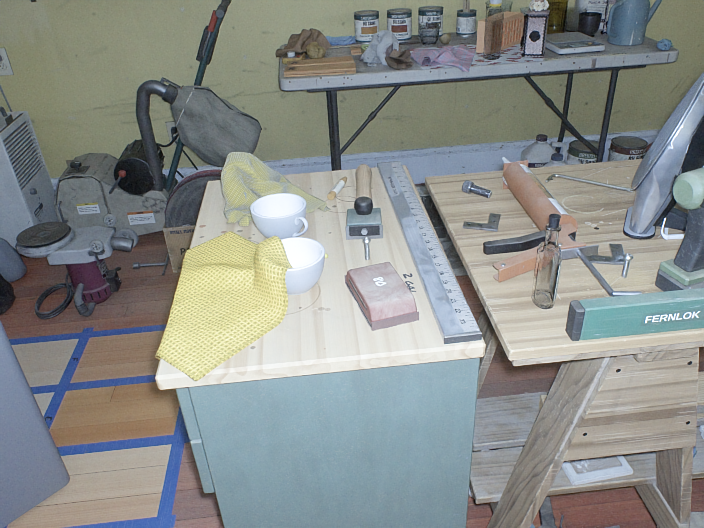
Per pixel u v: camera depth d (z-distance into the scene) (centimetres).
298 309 88.1
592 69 233.9
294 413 85.5
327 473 92.8
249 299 90.4
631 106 304.9
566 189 117.7
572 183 119.9
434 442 91.5
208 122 233.7
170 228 239.2
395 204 112.9
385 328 83.4
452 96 293.2
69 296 235.5
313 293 91.4
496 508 119.9
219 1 261.1
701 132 89.5
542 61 224.2
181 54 270.9
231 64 275.2
